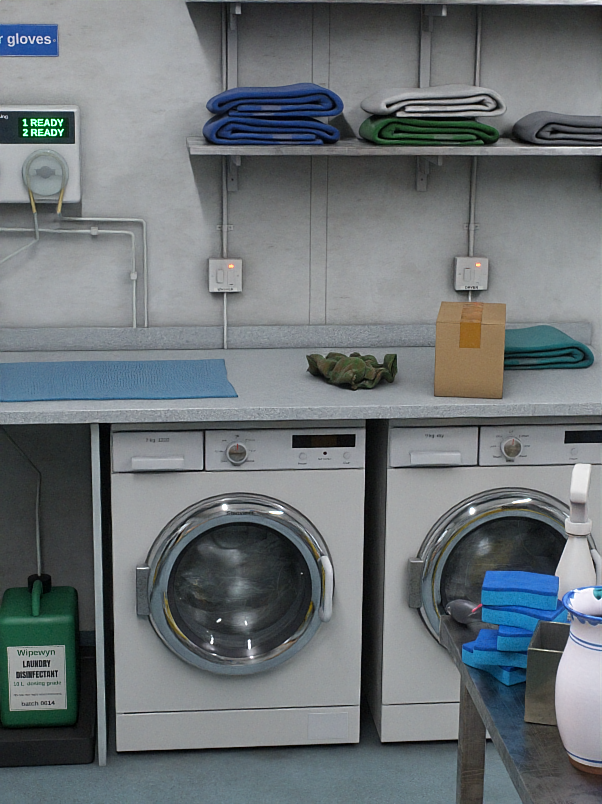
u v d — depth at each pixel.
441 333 3.663
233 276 4.140
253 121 3.813
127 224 4.113
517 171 4.182
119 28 3.991
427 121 3.855
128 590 3.746
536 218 4.218
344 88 4.084
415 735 3.913
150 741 3.848
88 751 3.805
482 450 3.743
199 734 3.856
